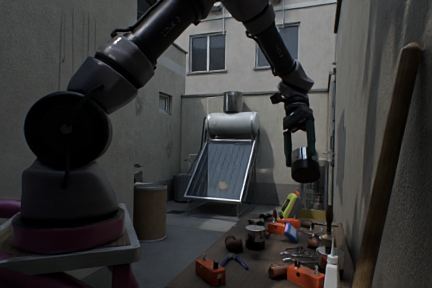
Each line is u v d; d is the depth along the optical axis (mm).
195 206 5205
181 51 6439
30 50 1233
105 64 485
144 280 2473
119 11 1765
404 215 433
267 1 663
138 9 2485
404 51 374
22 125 1207
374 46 716
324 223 1336
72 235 438
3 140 1136
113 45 500
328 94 5425
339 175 1892
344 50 1713
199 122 6321
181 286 711
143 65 518
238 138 6015
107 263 452
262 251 961
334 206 2481
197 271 777
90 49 1551
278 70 801
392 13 536
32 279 413
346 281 756
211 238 3635
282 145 5710
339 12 2278
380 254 595
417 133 382
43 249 429
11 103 1162
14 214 690
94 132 471
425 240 346
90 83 478
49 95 453
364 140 848
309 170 700
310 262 849
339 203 1862
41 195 442
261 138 5853
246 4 637
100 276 1657
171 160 6108
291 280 747
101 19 1623
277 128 5745
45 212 441
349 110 1325
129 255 464
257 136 5881
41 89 1285
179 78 6375
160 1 561
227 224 4302
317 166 705
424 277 346
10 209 687
